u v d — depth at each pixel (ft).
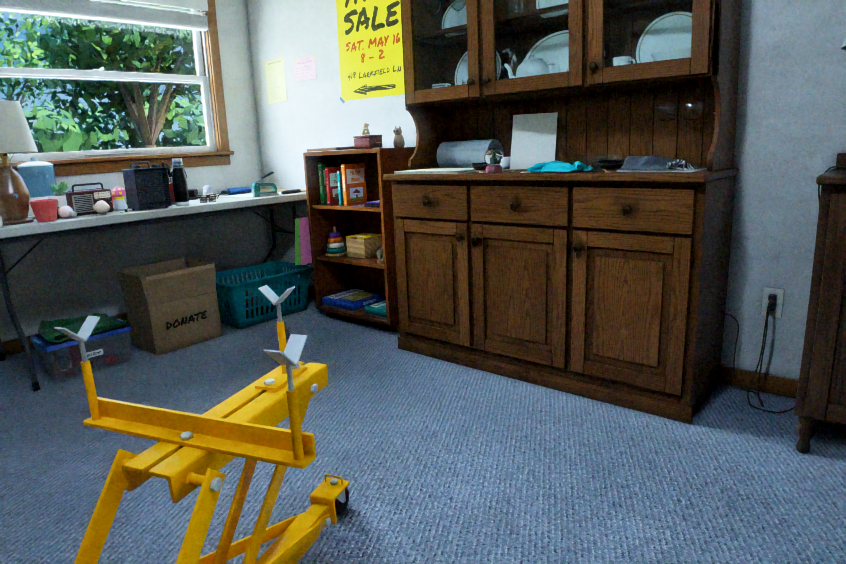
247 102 12.748
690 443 5.930
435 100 8.161
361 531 4.795
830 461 5.405
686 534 4.534
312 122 11.721
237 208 10.181
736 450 5.734
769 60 6.283
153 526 4.929
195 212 9.492
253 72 12.718
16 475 5.793
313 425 6.750
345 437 6.433
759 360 6.765
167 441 3.251
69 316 10.446
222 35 12.075
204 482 2.935
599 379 7.013
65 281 10.323
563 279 6.990
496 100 8.193
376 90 10.364
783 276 6.652
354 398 7.457
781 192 6.488
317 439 6.411
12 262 9.619
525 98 8.028
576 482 5.359
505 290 7.608
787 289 6.650
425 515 4.978
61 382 8.355
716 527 4.590
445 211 7.996
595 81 6.574
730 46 6.070
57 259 10.175
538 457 5.834
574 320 7.004
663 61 6.033
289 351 2.910
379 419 6.838
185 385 8.096
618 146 7.561
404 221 8.555
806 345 5.332
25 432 6.768
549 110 8.110
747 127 6.584
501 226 7.434
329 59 11.013
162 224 11.615
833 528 4.451
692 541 4.446
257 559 4.486
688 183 5.857
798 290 6.573
